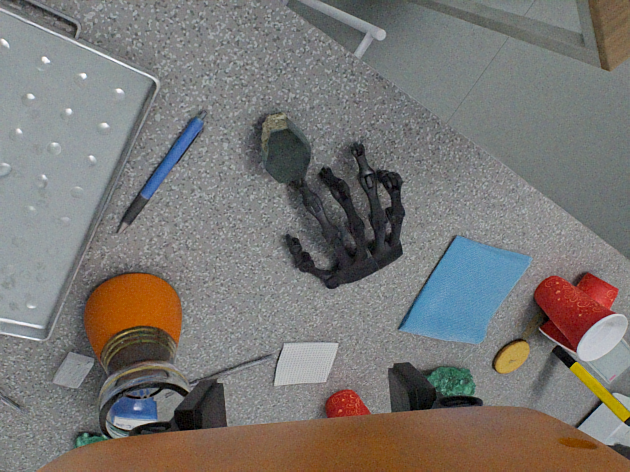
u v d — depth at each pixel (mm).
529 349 826
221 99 467
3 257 470
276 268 584
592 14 628
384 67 1512
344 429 91
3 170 431
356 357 707
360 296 650
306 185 517
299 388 701
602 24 626
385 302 671
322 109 504
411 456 73
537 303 767
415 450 75
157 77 428
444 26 1507
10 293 491
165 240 520
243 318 606
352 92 505
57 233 476
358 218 532
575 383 954
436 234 639
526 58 1658
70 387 574
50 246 480
